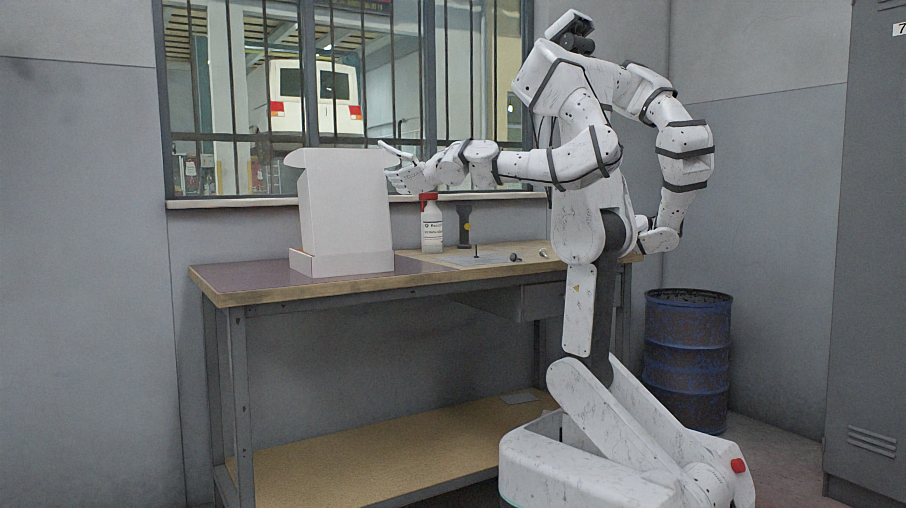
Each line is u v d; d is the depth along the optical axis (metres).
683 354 2.574
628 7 2.892
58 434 1.859
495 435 2.224
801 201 2.534
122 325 1.920
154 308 1.962
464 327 2.590
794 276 2.583
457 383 2.600
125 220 1.895
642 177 3.054
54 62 1.762
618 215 1.681
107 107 1.840
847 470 2.011
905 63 1.785
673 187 1.635
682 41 2.988
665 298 2.893
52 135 1.777
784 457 2.404
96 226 1.857
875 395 1.920
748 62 2.695
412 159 1.556
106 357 1.906
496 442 2.164
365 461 2.029
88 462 1.909
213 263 2.013
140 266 1.929
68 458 1.880
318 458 2.055
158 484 2.022
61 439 1.865
